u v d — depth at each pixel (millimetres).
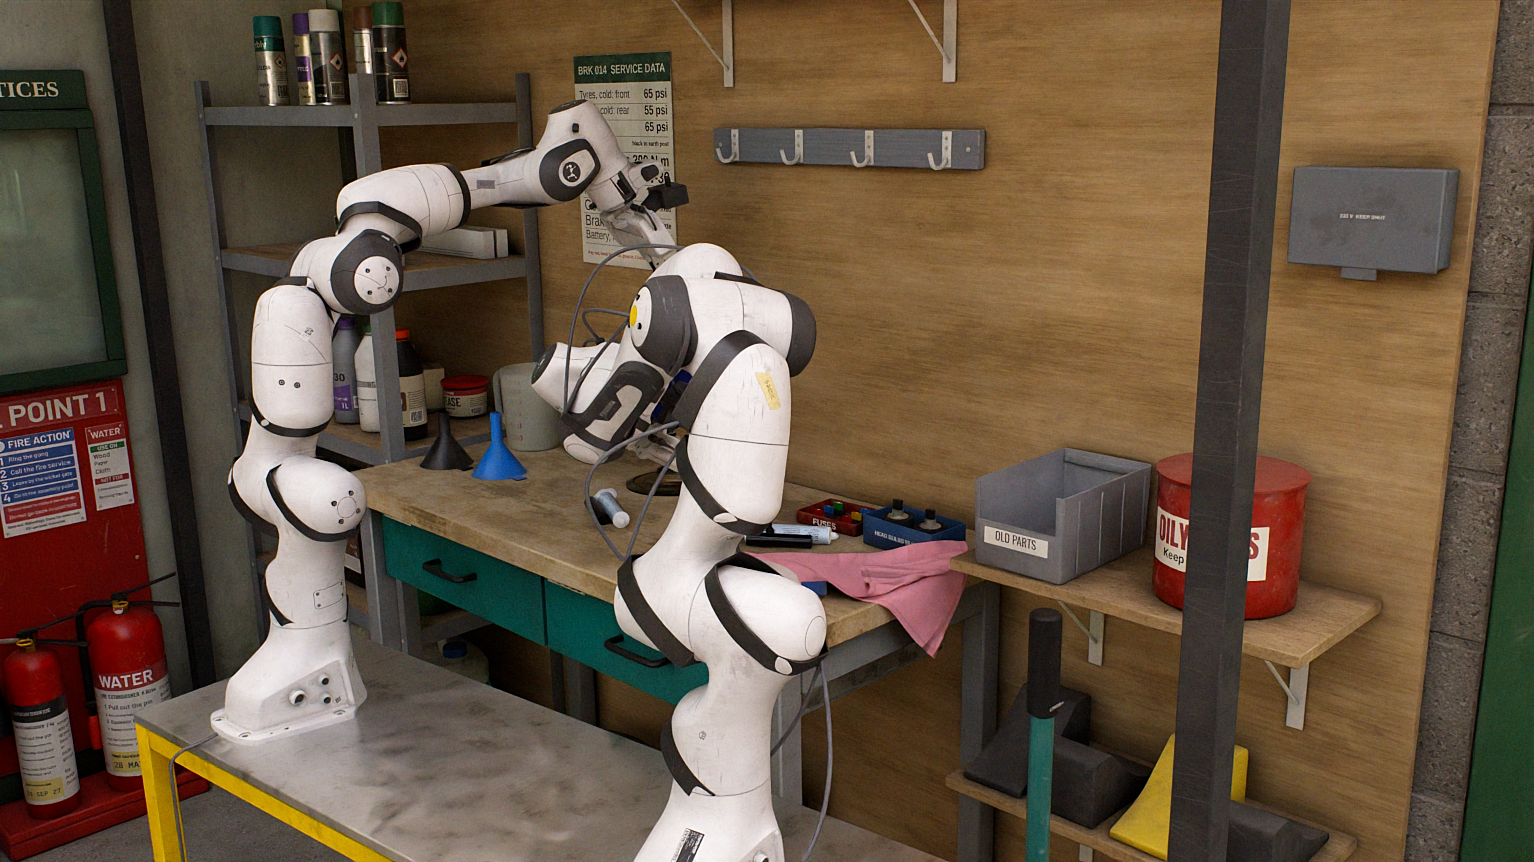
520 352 3076
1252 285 1220
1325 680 1843
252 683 1941
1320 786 1877
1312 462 1799
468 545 2302
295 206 3389
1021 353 2098
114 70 2979
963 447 2214
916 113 2156
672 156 2581
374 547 2624
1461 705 1760
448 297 3250
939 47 2062
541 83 2834
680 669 2029
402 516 2449
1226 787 1363
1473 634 1731
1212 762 1334
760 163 2423
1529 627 1667
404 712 2005
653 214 2205
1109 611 1771
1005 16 2006
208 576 3385
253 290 3347
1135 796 1954
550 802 1742
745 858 1475
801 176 2358
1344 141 1692
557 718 1977
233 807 3156
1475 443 1687
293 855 2950
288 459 1940
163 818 2044
